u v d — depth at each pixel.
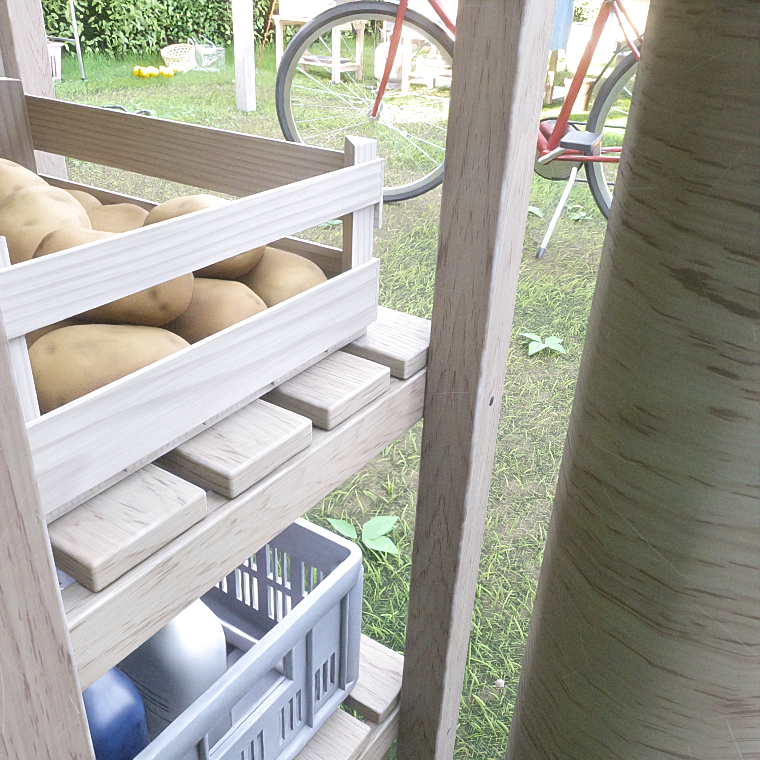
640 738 0.188
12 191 0.566
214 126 3.934
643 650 0.178
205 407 0.418
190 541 0.383
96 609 0.340
